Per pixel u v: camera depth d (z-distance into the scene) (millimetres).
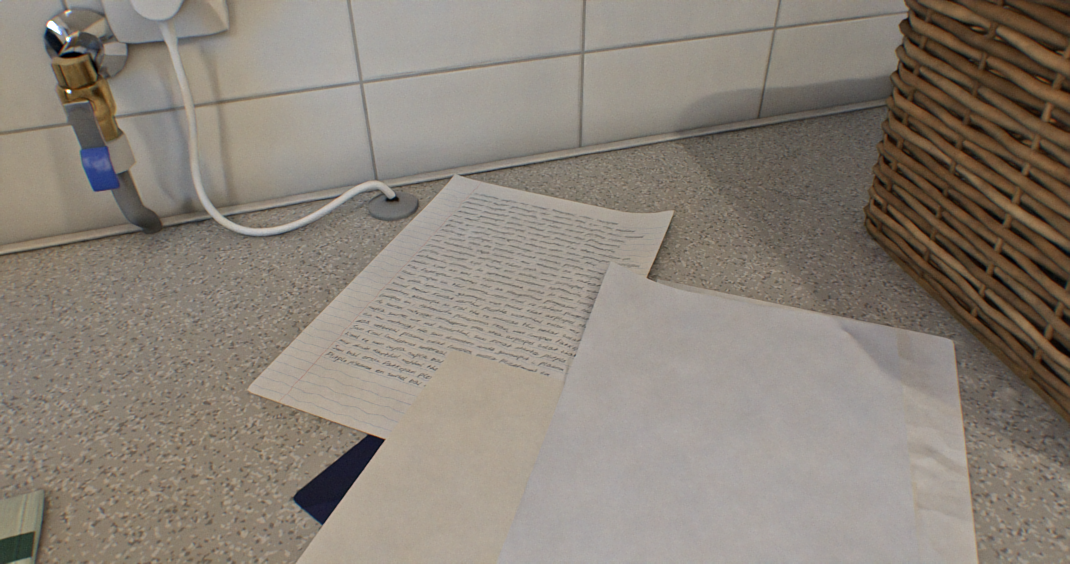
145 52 571
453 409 475
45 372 507
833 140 759
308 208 667
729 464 439
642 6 677
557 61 683
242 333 536
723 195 677
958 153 499
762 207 661
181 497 426
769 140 760
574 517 411
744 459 441
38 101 567
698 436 455
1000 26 445
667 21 694
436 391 488
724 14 707
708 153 739
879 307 553
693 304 555
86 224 636
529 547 397
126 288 579
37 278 590
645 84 727
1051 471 435
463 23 635
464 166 718
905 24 530
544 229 636
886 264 594
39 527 409
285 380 498
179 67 553
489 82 675
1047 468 436
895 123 555
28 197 607
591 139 745
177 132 614
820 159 728
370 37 618
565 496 422
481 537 403
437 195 680
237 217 656
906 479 429
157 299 568
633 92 728
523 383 493
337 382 496
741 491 424
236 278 587
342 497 425
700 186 690
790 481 429
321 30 602
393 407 478
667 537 401
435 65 650
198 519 415
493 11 637
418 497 424
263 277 588
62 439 460
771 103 787
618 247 613
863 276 582
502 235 629
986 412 471
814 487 425
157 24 553
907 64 534
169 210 652
